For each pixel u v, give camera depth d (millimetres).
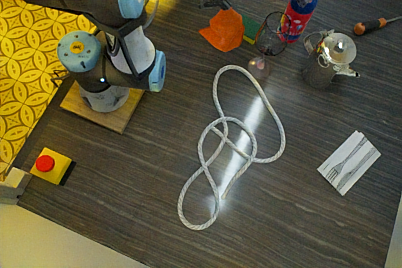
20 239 487
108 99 754
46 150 728
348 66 749
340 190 775
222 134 802
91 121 808
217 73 849
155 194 763
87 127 803
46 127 799
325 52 733
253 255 732
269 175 787
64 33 1695
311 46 854
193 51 877
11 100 1577
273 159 789
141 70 595
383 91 865
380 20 901
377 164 806
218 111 822
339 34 747
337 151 808
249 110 834
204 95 841
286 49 890
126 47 498
